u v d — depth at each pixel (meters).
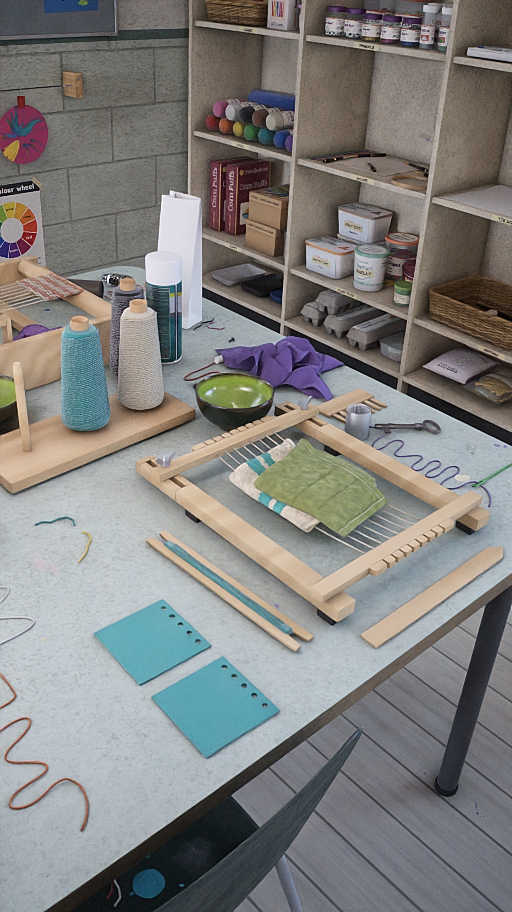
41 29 2.661
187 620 0.891
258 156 3.460
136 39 2.923
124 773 0.721
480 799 1.481
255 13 2.784
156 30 2.961
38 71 2.731
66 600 0.908
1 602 0.900
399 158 2.905
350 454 1.162
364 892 1.321
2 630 0.864
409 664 1.765
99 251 3.217
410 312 2.656
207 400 1.256
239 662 0.842
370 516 1.071
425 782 1.509
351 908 1.296
